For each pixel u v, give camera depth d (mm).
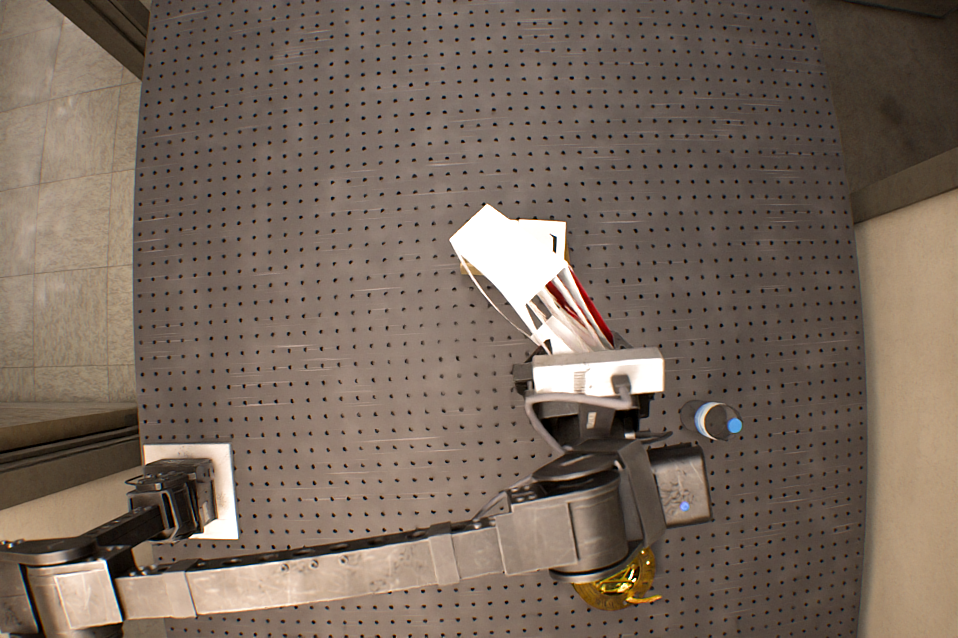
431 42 1002
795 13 1007
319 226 991
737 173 995
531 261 539
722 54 1003
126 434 1386
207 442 979
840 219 993
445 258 989
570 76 1000
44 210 1861
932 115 1880
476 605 971
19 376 1842
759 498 977
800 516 976
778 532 975
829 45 1886
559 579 428
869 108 1879
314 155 995
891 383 1026
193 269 988
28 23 1887
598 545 417
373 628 969
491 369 984
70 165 1867
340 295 987
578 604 971
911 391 963
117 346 1846
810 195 994
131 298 1852
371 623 969
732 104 999
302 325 985
